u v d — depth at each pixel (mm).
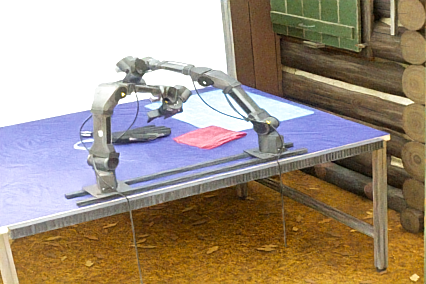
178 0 4088
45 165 3394
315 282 3716
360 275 3750
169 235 4251
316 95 4654
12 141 3701
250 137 3556
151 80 4172
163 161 3353
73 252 4140
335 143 3424
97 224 4429
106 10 3945
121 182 3109
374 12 4140
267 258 3955
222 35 4260
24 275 3947
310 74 4725
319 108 4741
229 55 4282
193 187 3112
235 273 3838
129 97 4151
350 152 3386
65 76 3968
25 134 3781
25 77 3884
